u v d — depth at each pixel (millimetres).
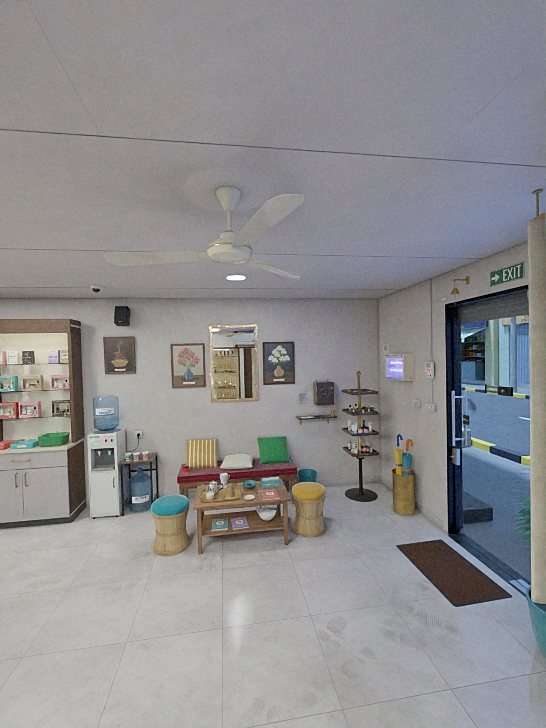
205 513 3727
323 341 4374
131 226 1855
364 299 4446
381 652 1939
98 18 723
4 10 702
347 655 1925
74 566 2824
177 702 1686
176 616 2248
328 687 1743
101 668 1882
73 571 2757
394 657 1905
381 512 3648
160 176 1355
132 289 3517
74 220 1757
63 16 717
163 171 1319
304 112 1018
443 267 2925
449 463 3157
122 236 2002
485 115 1050
